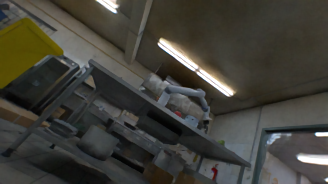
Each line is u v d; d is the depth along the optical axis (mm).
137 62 4782
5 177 659
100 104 3997
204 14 2484
